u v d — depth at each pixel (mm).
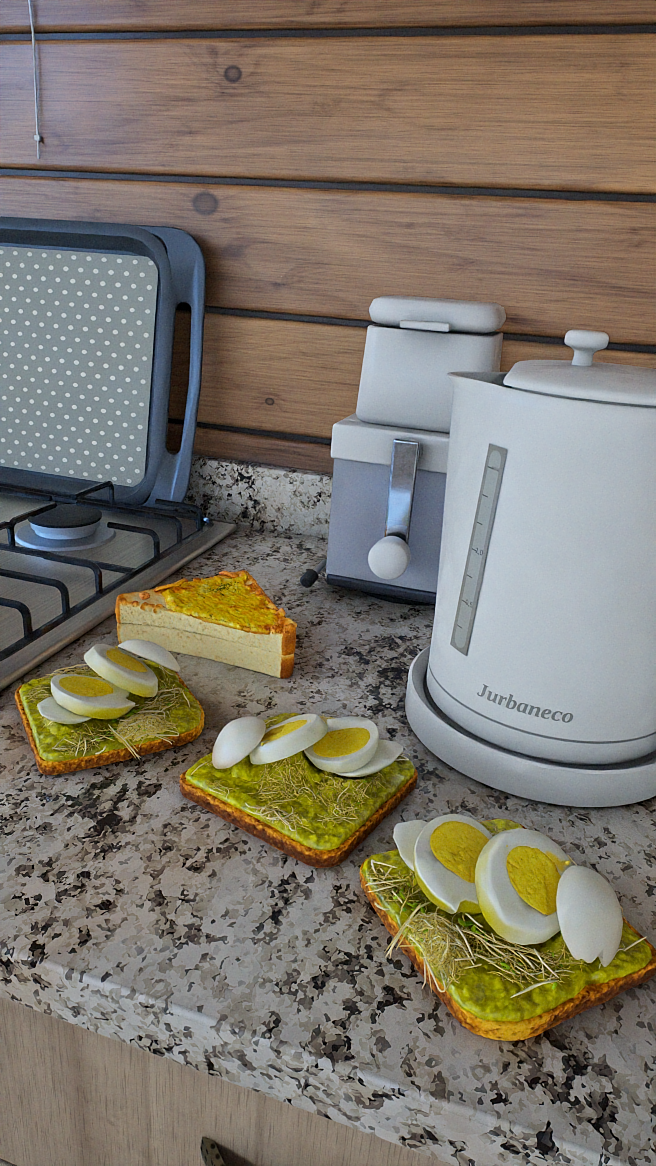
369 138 732
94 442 889
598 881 336
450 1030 307
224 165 781
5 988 338
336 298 793
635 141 669
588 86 666
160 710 486
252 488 871
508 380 413
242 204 789
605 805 444
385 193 746
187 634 580
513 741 452
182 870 378
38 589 661
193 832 404
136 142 800
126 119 796
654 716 448
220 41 744
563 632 421
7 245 879
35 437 911
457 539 466
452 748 467
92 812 413
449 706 483
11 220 850
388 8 691
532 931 324
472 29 683
